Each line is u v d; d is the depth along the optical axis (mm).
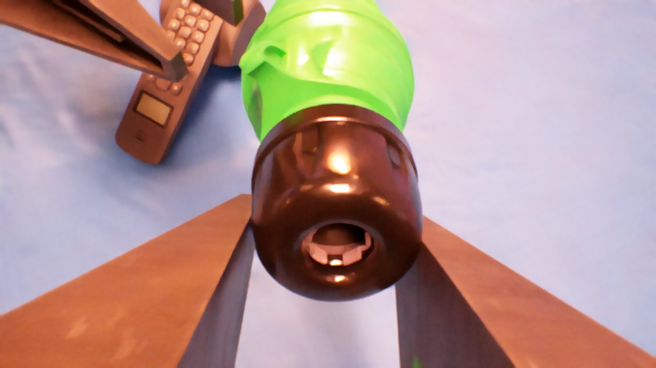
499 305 76
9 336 53
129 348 53
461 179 431
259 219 101
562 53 494
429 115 458
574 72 484
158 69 148
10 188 413
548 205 423
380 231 99
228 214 111
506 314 73
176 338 57
